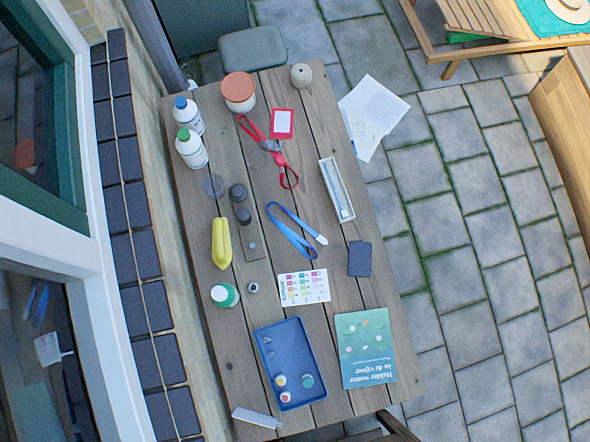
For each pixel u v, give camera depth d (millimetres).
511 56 2455
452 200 2235
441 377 2025
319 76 1511
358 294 1336
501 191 2247
